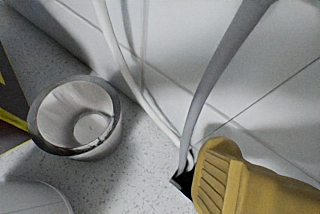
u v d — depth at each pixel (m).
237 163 0.076
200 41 0.095
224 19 0.078
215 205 0.078
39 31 0.281
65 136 0.189
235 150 0.098
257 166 0.086
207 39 0.091
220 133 0.151
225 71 0.098
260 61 0.081
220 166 0.083
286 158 0.118
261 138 0.120
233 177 0.075
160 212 0.183
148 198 0.188
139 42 0.132
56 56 0.262
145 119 0.229
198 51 0.101
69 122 0.198
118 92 0.244
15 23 0.284
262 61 0.080
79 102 0.189
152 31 0.114
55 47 0.269
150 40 0.122
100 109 0.212
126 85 0.213
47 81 0.241
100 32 0.160
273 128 0.106
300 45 0.066
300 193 0.052
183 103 0.155
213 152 0.094
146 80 0.169
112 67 0.201
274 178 0.064
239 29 0.051
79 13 0.160
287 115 0.093
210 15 0.081
